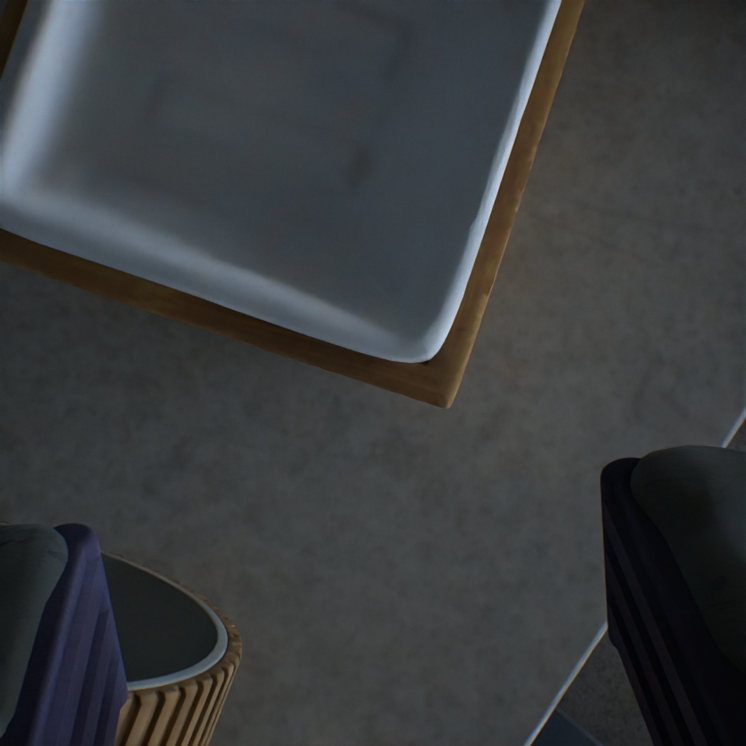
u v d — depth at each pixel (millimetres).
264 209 309
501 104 287
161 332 329
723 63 342
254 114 307
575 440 338
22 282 326
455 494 335
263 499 331
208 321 293
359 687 333
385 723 333
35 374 326
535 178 338
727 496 112
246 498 331
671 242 341
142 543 328
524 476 337
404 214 301
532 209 338
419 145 304
